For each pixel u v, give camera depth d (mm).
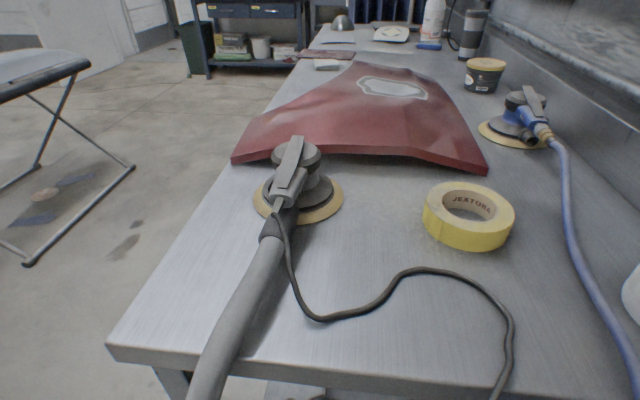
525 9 980
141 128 2963
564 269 426
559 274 420
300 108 740
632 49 579
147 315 376
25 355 1265
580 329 358
